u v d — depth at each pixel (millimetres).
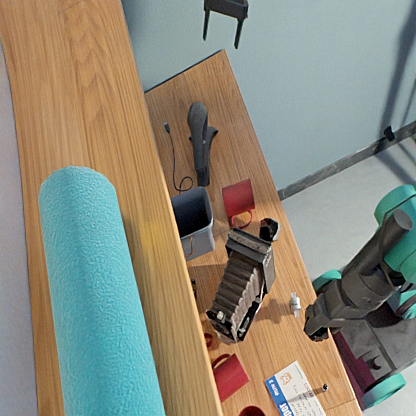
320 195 2164
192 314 435
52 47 649
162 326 440
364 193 2098
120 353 355
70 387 350
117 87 585
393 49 1680
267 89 1617
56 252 402
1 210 506
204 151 1227
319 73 1638
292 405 963
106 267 392
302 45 1517
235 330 1058
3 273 468
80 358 351
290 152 1945
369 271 591
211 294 1123
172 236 476
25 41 668
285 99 1684
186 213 1126
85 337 358
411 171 2066
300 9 1415
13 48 669
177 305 444
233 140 1277
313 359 987
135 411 335
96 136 564
